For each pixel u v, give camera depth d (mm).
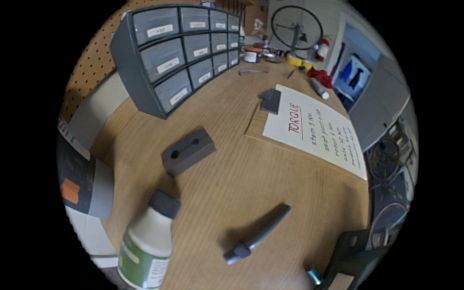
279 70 355
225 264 69
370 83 492
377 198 521
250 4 202
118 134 162
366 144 764
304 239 81
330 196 106
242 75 287
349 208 89
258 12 427
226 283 52
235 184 120
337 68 1527
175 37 95
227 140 153
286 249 77
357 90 1502
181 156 113
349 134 171
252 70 302
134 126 173
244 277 58
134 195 99
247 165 133
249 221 98
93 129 80
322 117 190
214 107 193
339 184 114
